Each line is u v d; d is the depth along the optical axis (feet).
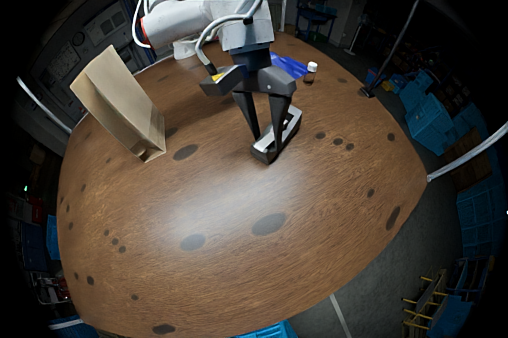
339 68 1.712
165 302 0.695
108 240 0.826
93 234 0.818
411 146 1.220
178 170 1.082
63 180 1.017
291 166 1.096
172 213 0.960
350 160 1.121
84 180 1.033
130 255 0.809
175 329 0.598
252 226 0.942
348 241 0.887
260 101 1.342
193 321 0.655
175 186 1.035
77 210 0.882
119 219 0.912
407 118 4.826
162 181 1.048
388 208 0.961
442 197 3.426
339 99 1.403
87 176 1.054
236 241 0.905
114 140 1.226
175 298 0.721
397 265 2.734
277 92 0.609
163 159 1.118
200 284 0.784
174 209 0.972
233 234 0.922
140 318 0.578
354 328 2.088
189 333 0.600
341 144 1.176
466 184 2.532
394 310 2.035
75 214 0.858
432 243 2.738
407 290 2.250
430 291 1.399
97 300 0.512
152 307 0.656
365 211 0.962
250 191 1.027
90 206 0.924
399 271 2.636
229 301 0.746
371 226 0.916
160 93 1.467
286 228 0.937
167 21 0.379
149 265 0.800
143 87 1.579
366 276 2.767
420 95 3.924
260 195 1.018
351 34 6.459
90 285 0.567
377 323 1.976
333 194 1.017
